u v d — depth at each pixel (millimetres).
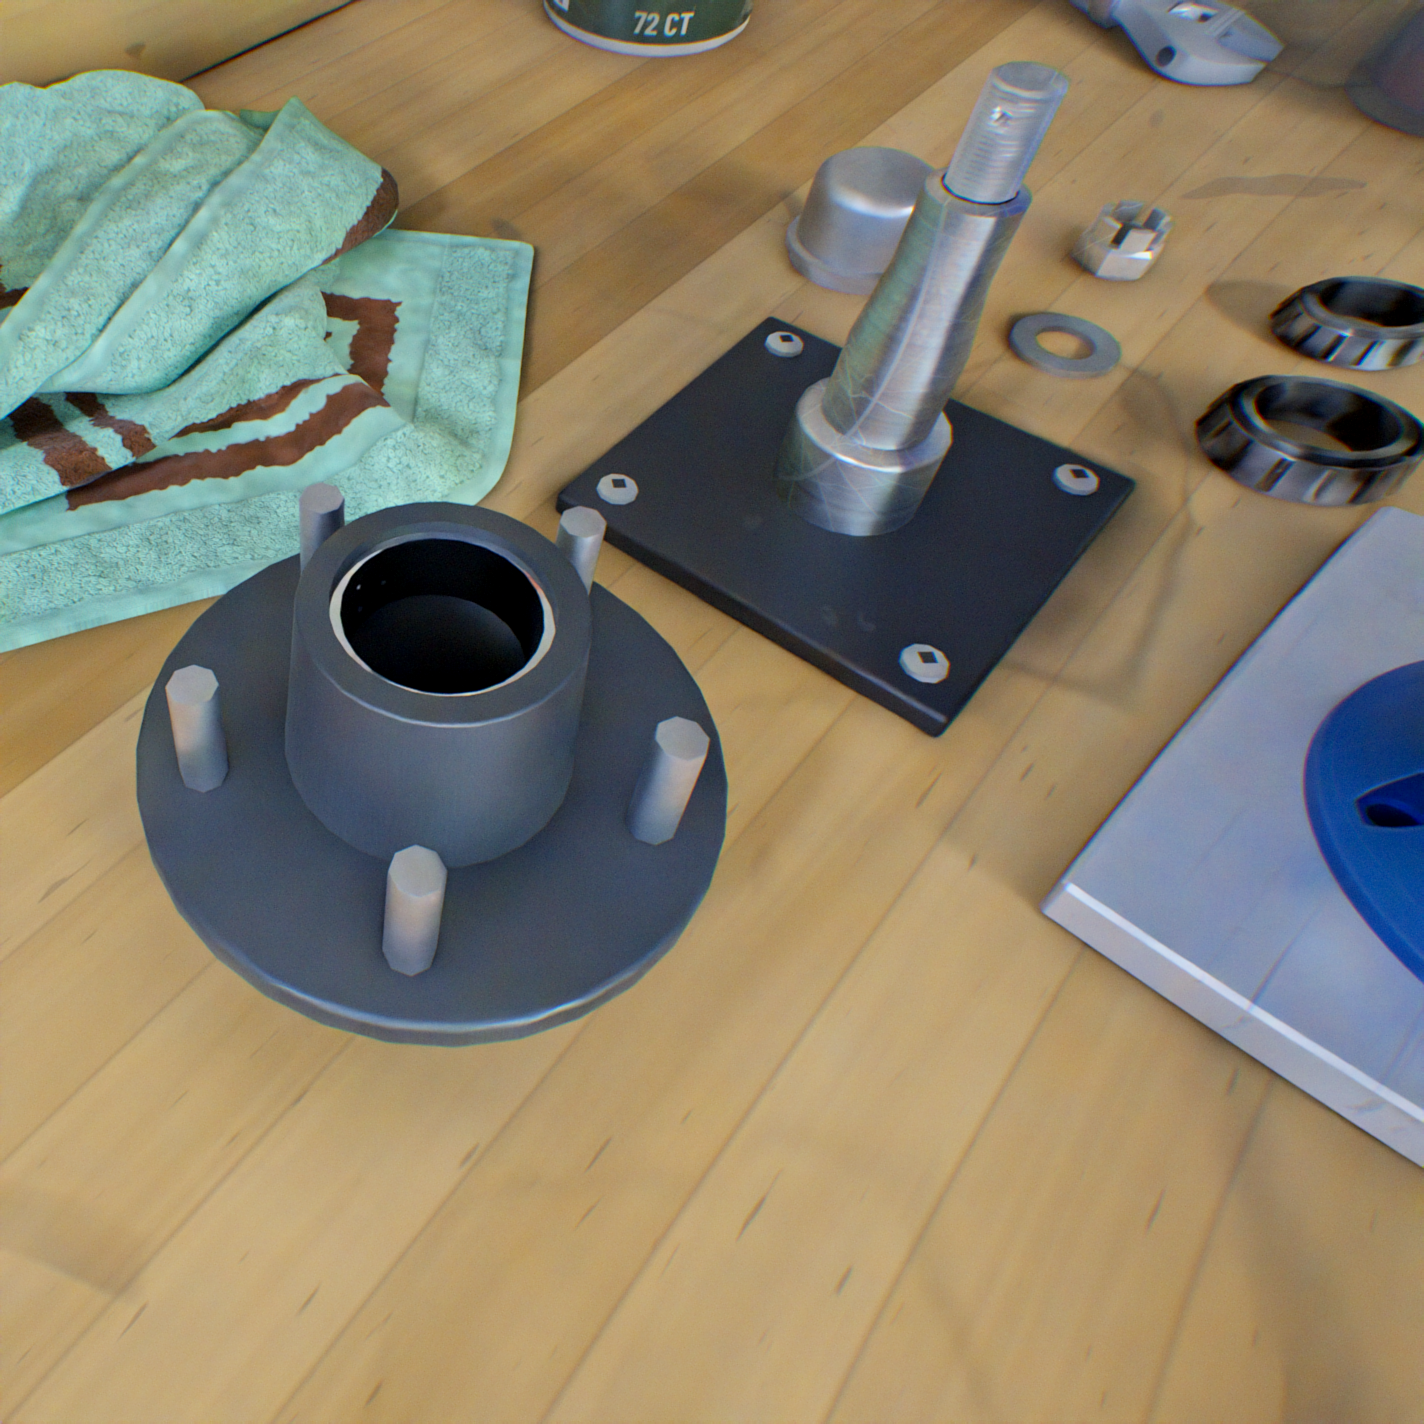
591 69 646
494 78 639
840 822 350
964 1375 265
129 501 426
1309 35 653
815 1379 263
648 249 538
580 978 268
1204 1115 301
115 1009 311
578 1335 267
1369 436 447
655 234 546
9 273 475
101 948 322
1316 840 330
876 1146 293
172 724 284
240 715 313
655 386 477
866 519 405
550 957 271
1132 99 622
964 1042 309
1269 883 322
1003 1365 267
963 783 359
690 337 497
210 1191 284
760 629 392
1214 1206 289
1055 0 694
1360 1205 292
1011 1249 280
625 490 420
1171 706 378
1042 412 468
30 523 418
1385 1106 293
